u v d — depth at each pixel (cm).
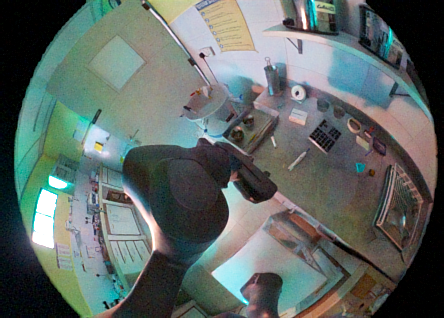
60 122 77.2
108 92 54.0
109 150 221.2
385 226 14.1
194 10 32.4
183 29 52.5
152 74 74.4
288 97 56.9
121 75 55.8
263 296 23.0
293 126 50.6
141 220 190.1
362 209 25.2
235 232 122.4
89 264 52.4
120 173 262.8
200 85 115.8
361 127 33.8
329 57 25.4
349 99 33.4
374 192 23.9
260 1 17.8
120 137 80.1
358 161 31.9
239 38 45.9
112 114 65.6
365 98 24.4
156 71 75.3
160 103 95.4
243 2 21.1
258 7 21.5
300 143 46.8
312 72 39.4
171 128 118.3
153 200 9.7
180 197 9.8
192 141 149.2
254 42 44.2
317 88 45.3
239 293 37.5
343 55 19.1
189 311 72.5
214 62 80.2
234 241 118.7
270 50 43.9
